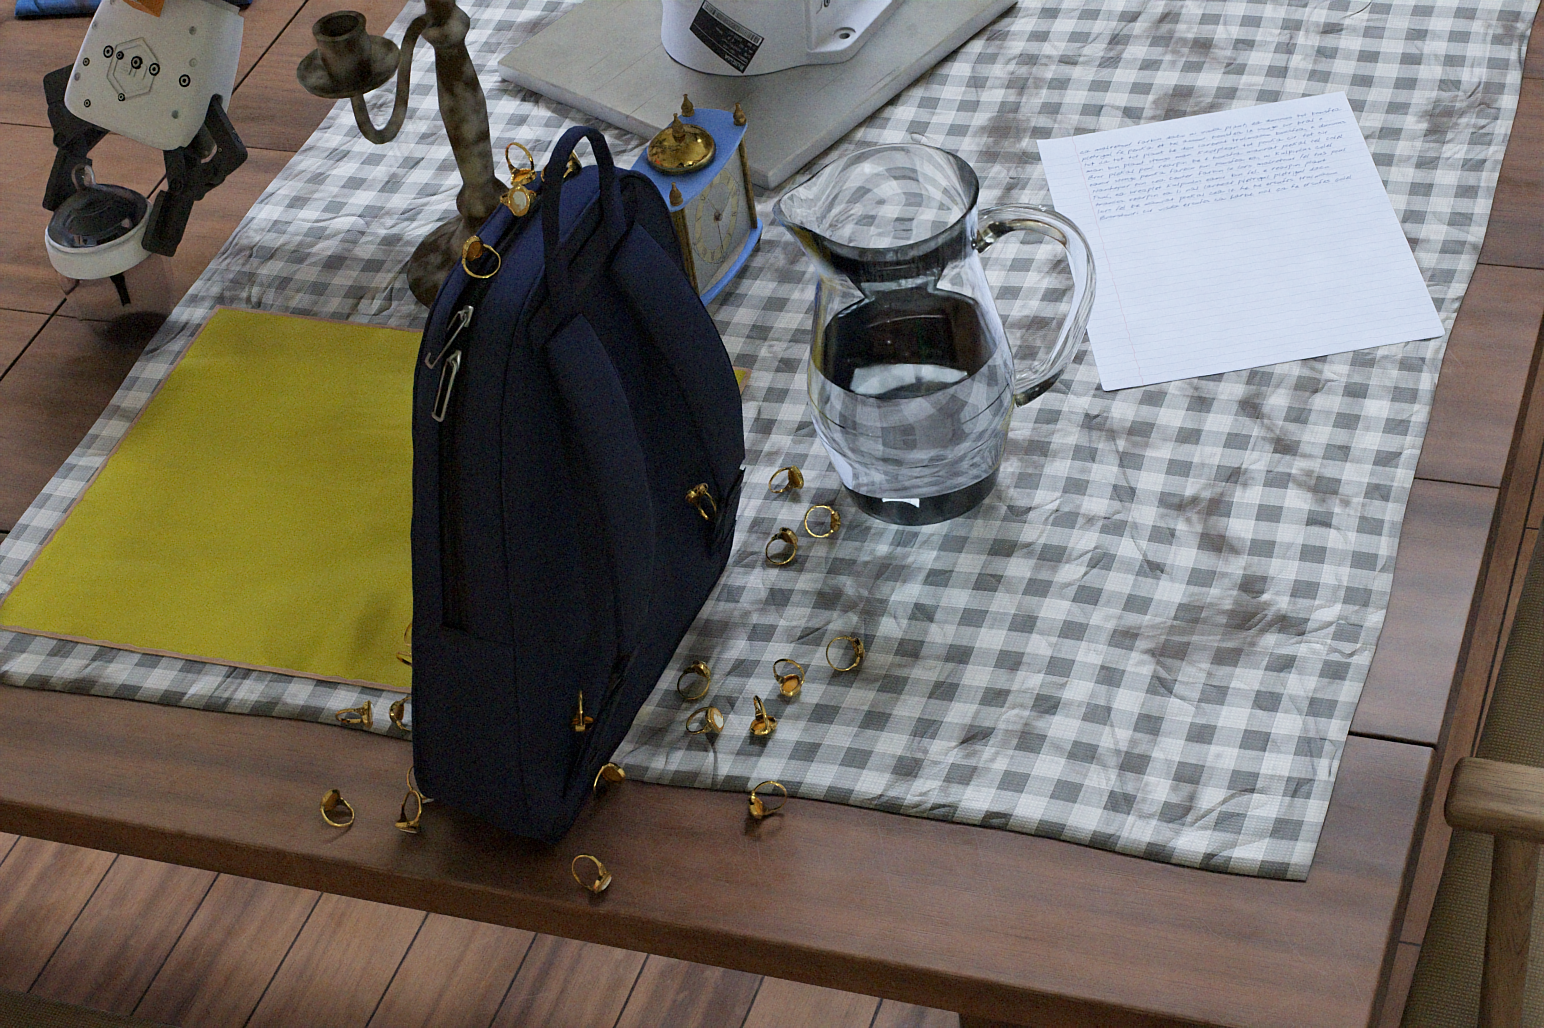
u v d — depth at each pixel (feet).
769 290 6.527
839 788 5.360
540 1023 8.388
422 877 5.349
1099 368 6.161
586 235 4.983
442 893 5.351
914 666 5.574
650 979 8.454
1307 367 6.075
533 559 5.011
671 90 7.094
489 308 4.836
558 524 5.069
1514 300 6.153
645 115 7.028
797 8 7.019
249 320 6.700
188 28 6.453
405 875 5.361
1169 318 6.257
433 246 6.732
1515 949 5.775
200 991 8.655
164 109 6.459
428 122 7.229
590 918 5.247
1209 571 5.659
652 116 7.020
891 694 5.525
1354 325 6.152
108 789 5.625
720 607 5.771
